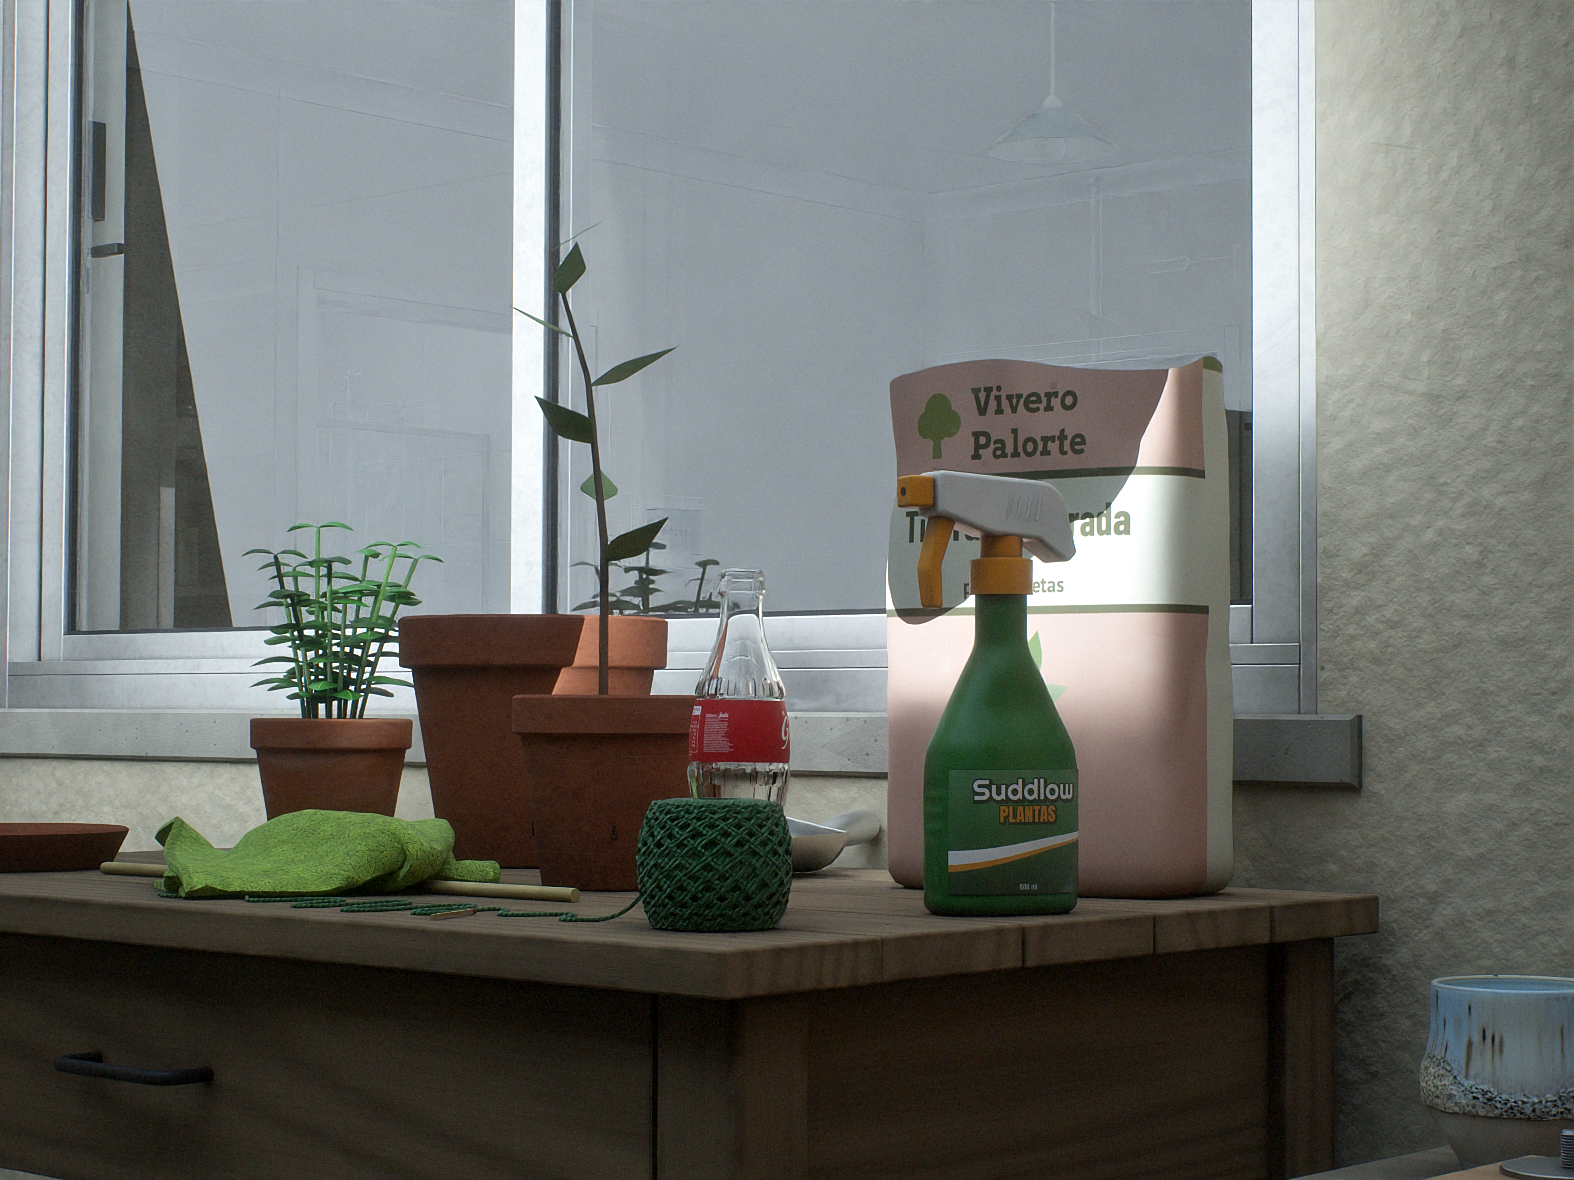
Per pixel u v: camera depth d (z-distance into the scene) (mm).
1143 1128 1554
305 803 2060
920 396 1708
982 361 1683
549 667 1887
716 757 1477
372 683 2118
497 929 1384
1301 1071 1646
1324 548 1722
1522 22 1645
